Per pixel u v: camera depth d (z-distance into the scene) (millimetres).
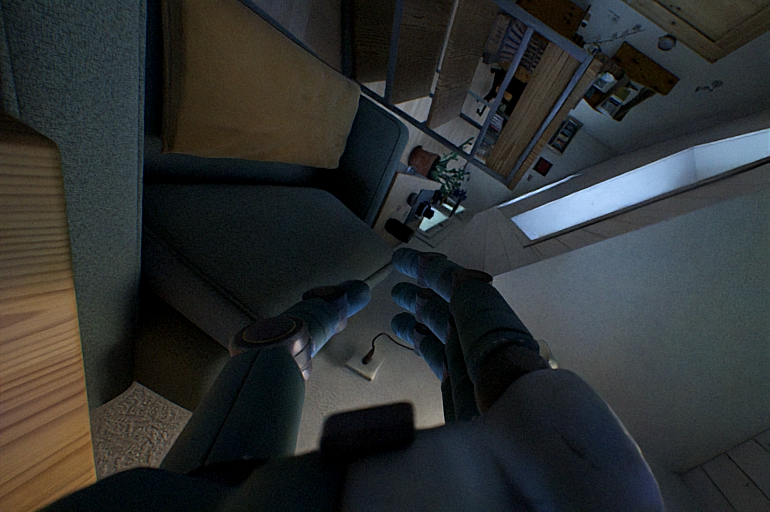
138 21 168
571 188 2525
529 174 5155
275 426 81
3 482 130
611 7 2244
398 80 1004
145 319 296
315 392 492
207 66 283
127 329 273
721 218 657
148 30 266
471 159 1042
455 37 810
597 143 4770
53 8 137
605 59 2115
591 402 51
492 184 5269
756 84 2109
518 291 828
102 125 175
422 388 646
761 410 823
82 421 150
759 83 2087
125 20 160
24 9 132
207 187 363
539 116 857
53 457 146
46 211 92
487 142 4842
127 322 269
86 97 163
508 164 1016
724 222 659
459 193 5324
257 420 79
